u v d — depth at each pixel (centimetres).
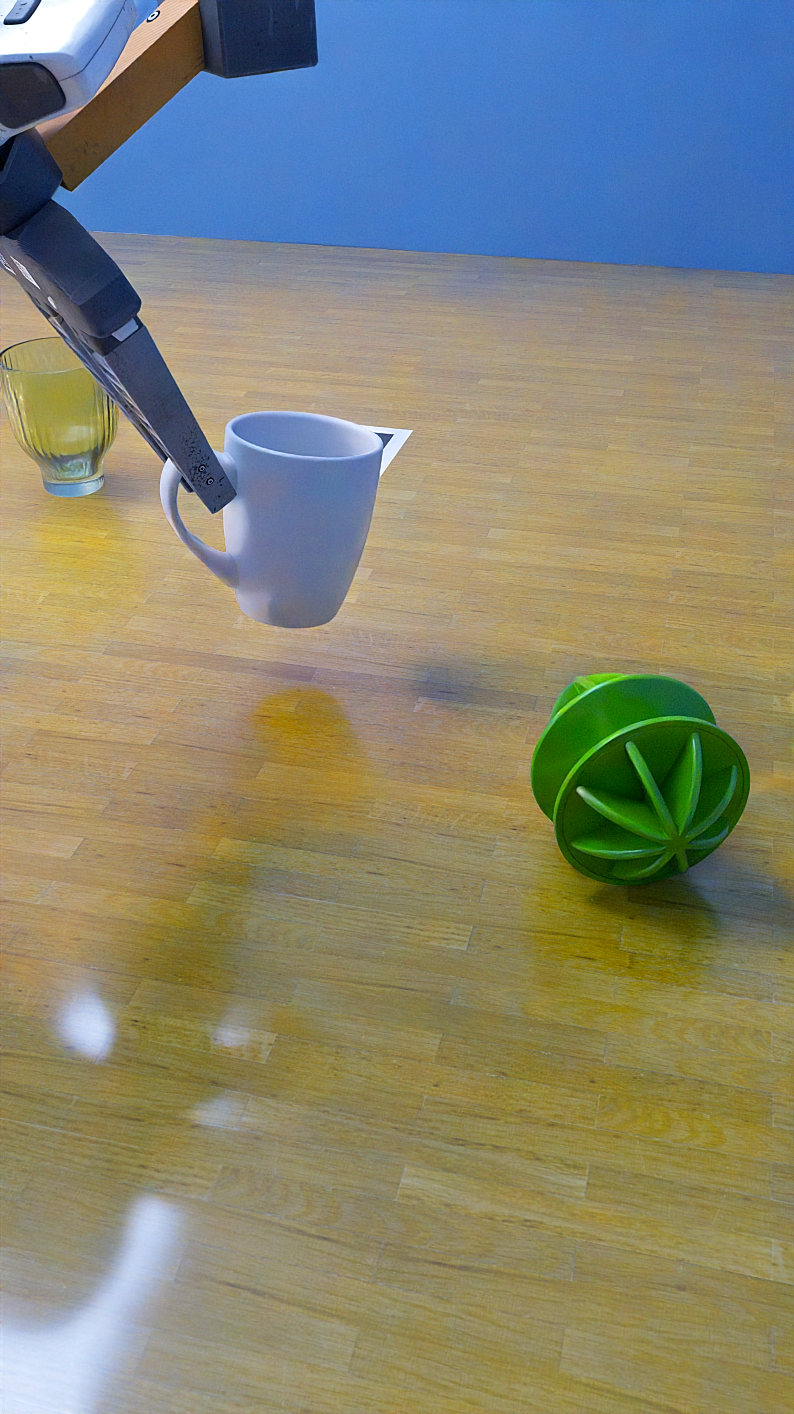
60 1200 45.5
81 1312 42.0
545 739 58.2
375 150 149.6
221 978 54.5
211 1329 41.5
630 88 139.9
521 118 144.1
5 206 53.5
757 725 70.4
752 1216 45.0
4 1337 41.3
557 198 147.7
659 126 141.2
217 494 66.6
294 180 153.7
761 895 58.9
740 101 138.1
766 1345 41.1
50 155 54.9
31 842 62.1
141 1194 45.7
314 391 114.2
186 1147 47.4
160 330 128.9
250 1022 52.5
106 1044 51.5
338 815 63.8
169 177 157.0
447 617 80.4
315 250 154.9
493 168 147.6
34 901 58.6
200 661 76.0
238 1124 48.3
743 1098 49.3
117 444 103.9
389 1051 51.2
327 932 56.9
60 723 70.6
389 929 57.0
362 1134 47.9
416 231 153.4
